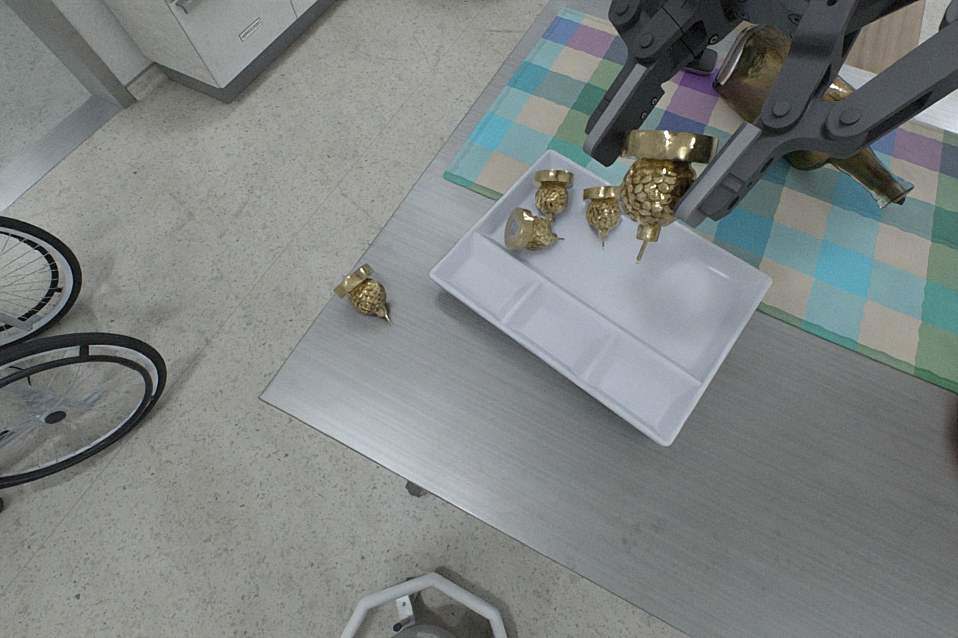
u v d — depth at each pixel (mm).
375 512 1155
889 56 679
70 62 1569
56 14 1408
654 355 357
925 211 445
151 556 1109
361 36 1884
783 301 403
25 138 1638
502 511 332
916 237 432
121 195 1542
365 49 1852
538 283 382
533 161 464
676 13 164
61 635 1042
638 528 328
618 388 361
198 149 1628
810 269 417
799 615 308
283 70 1797
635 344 361
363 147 1642
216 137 1652
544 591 1090
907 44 690
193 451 1209
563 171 394
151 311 1371
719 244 426
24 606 1064
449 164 462
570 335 379
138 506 1153
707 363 359
